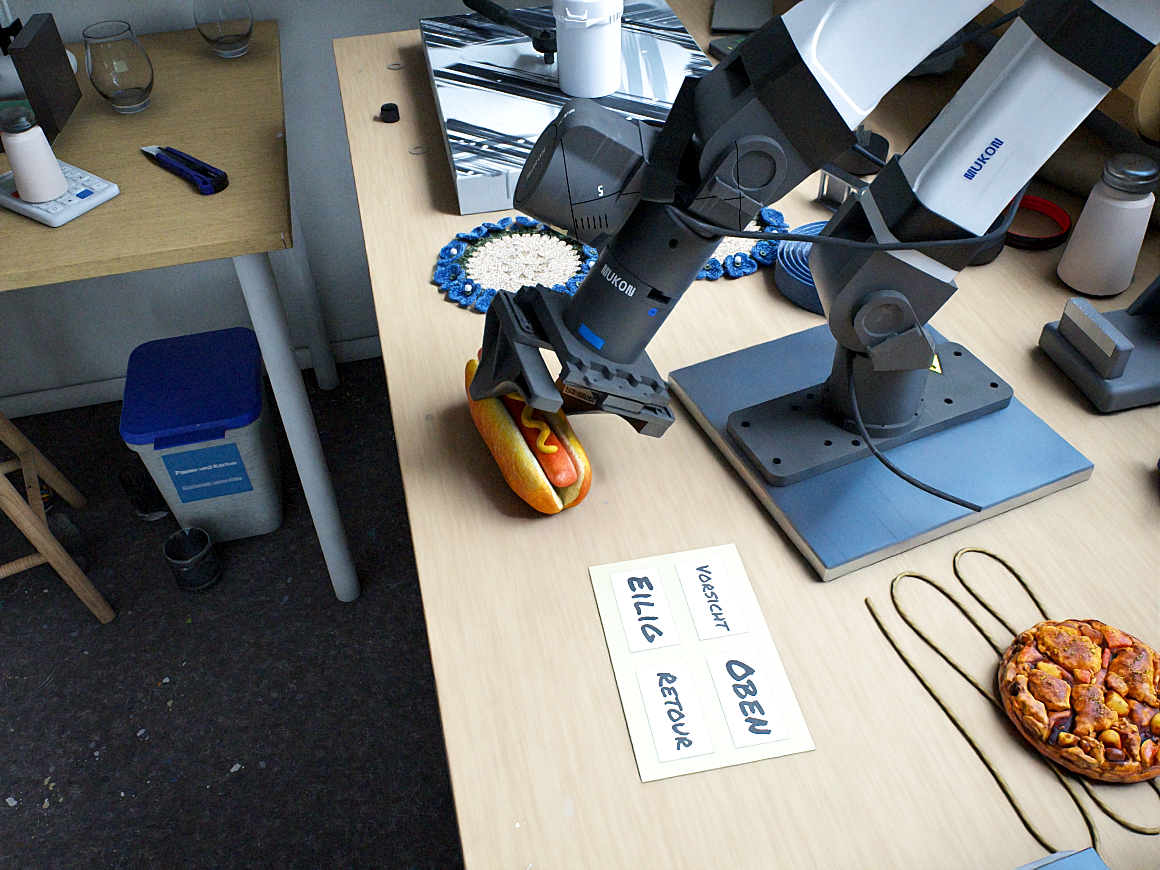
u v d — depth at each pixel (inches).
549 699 22.76
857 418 25.52
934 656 23.31
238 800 58.45
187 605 68.89
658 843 20.28
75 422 82.97
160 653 66.07
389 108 43.51
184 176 52.10
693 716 22.27
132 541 73.28
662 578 25.13
